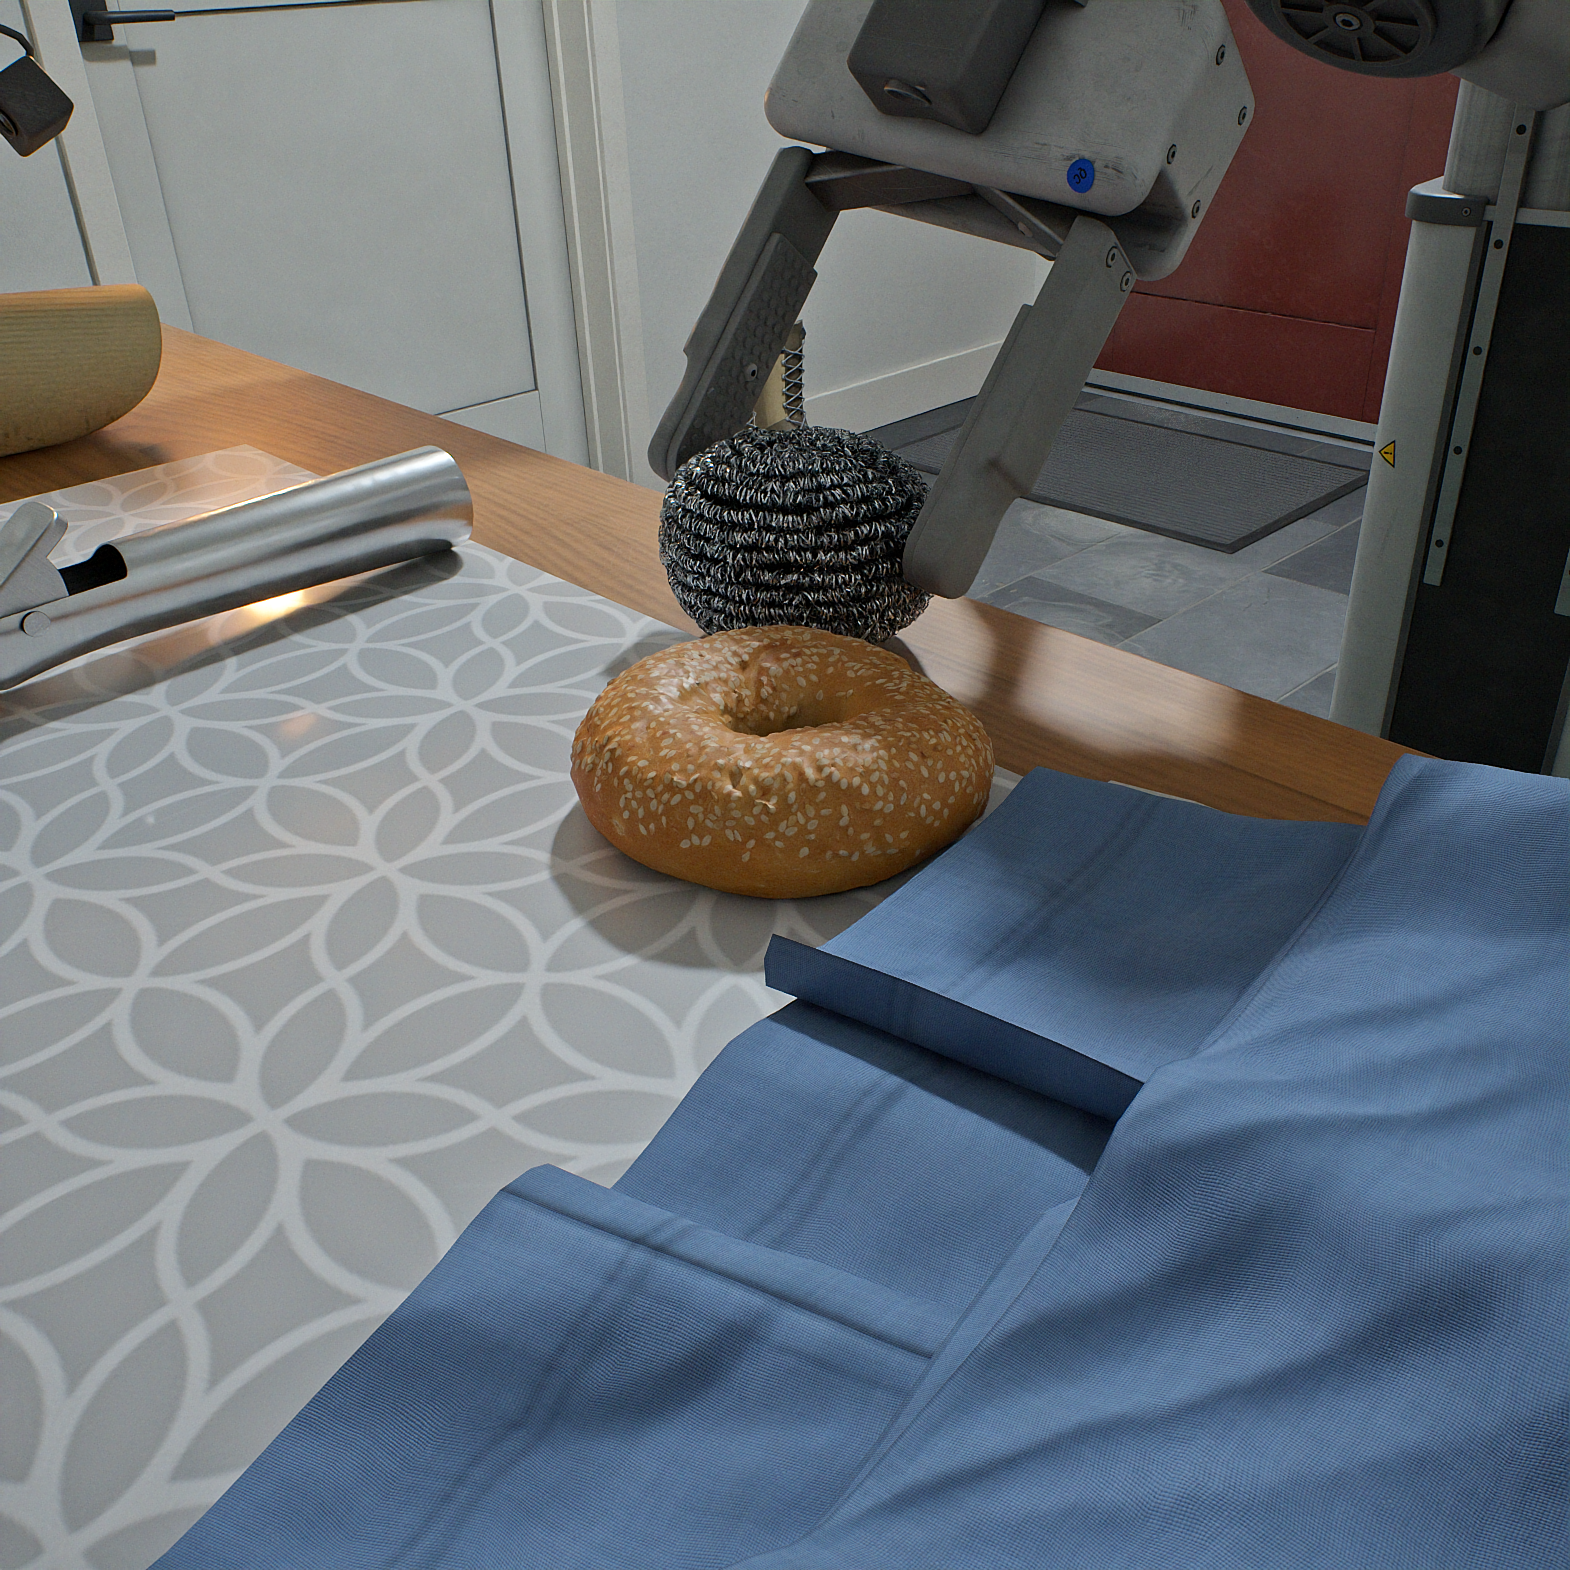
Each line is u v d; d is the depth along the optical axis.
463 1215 0.222
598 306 3.017
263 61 2.487
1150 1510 0.150
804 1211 0.205
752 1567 0.140
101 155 2.239
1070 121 0.339
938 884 0.272
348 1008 0.266
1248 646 2.492
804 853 0.279
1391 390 0.934
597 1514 0.165
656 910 0.289
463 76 2.737
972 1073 0.225
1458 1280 0.165
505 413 3.038
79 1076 0.252
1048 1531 0.149
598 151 2.843
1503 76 0.416
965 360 3.771
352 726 0.361
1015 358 0.348
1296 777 0.332
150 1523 0.180
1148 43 0.333
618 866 0.303
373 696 0.375
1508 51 0.403
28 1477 0.186
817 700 0.327
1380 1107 0.196
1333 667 2.419
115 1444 0.190
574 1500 0.167
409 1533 0.164
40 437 0.575
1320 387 3.411
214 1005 0.268
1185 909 0.260
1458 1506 0.149
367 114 2.639
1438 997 0.219
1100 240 0.344
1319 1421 0.158
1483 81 0.422
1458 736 0.986
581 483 0.525
